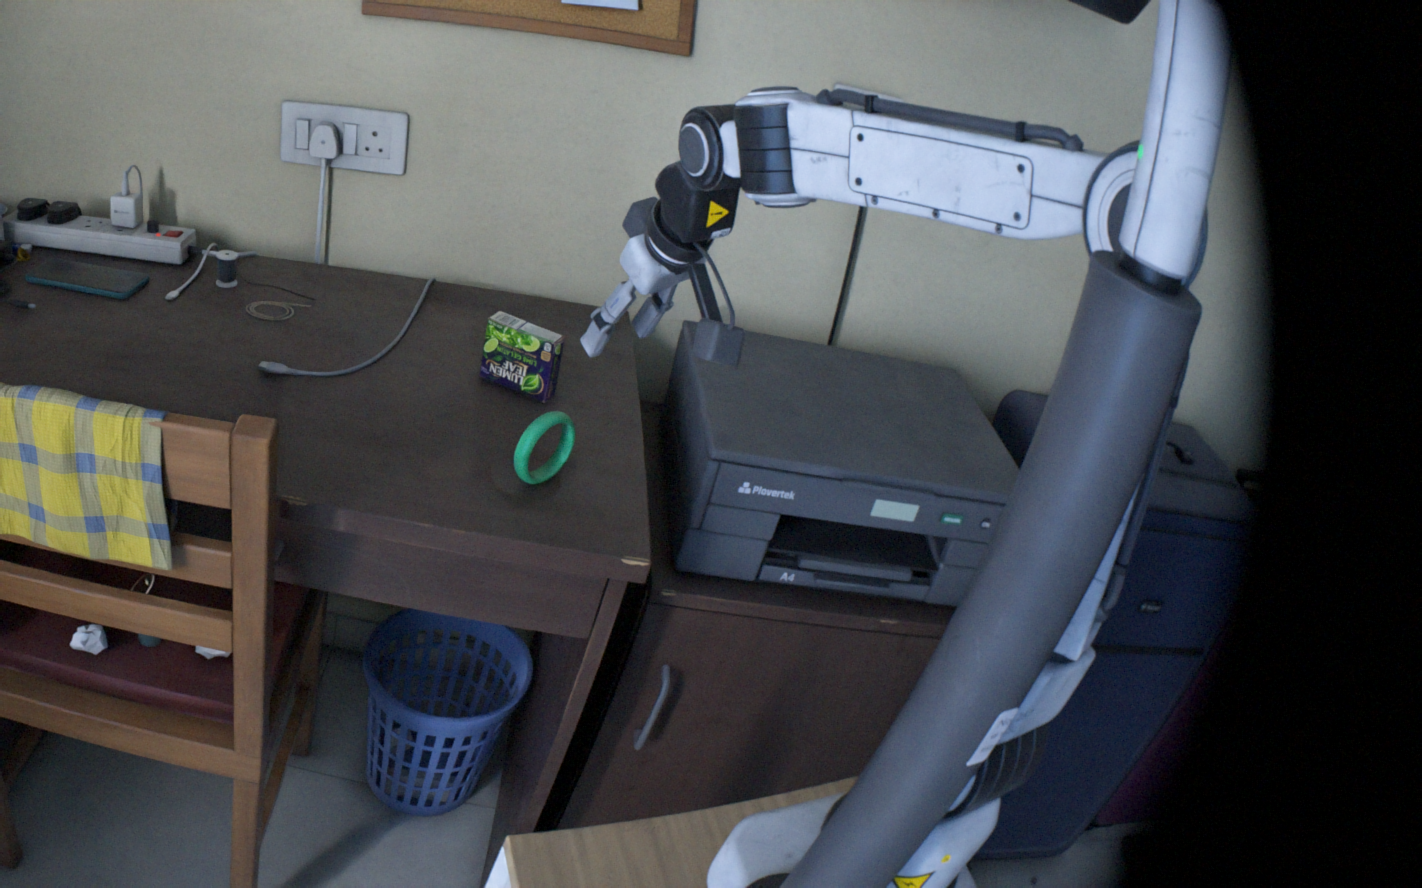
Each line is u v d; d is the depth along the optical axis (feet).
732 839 1.451
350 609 5.401
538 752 3.283
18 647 3.474
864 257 3.574
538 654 4.304
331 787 4.567
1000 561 0.824
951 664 0.889
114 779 4.617
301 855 4.175
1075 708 2.751
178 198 4.680
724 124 1.496
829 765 2.980
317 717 5.025
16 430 2.631
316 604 3.940
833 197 1.290
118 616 2.962
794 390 3.107
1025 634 0.780
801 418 2.924
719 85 3.550
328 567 2.949
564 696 2.985
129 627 2.975
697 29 3.489
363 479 2.850
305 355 3.580
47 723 3.385
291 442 3.039
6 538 2.929
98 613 2.984
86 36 4.475
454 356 3.575
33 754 4.749
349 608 5.400
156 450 2.539
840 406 2.990
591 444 3.002
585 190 3.968
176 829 4.328
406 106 4.101
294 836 4.284
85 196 4.854
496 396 3.298
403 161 4.189
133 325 3.808
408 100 4.087
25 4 4.507
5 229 4.602
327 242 4.509
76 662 3.414
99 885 4.001
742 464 2.766
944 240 3.375
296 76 4.217
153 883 4.024
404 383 3.386
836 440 2.784
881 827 0.973
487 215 4.180
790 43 3.348
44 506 2.699
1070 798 2.901
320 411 3.212
